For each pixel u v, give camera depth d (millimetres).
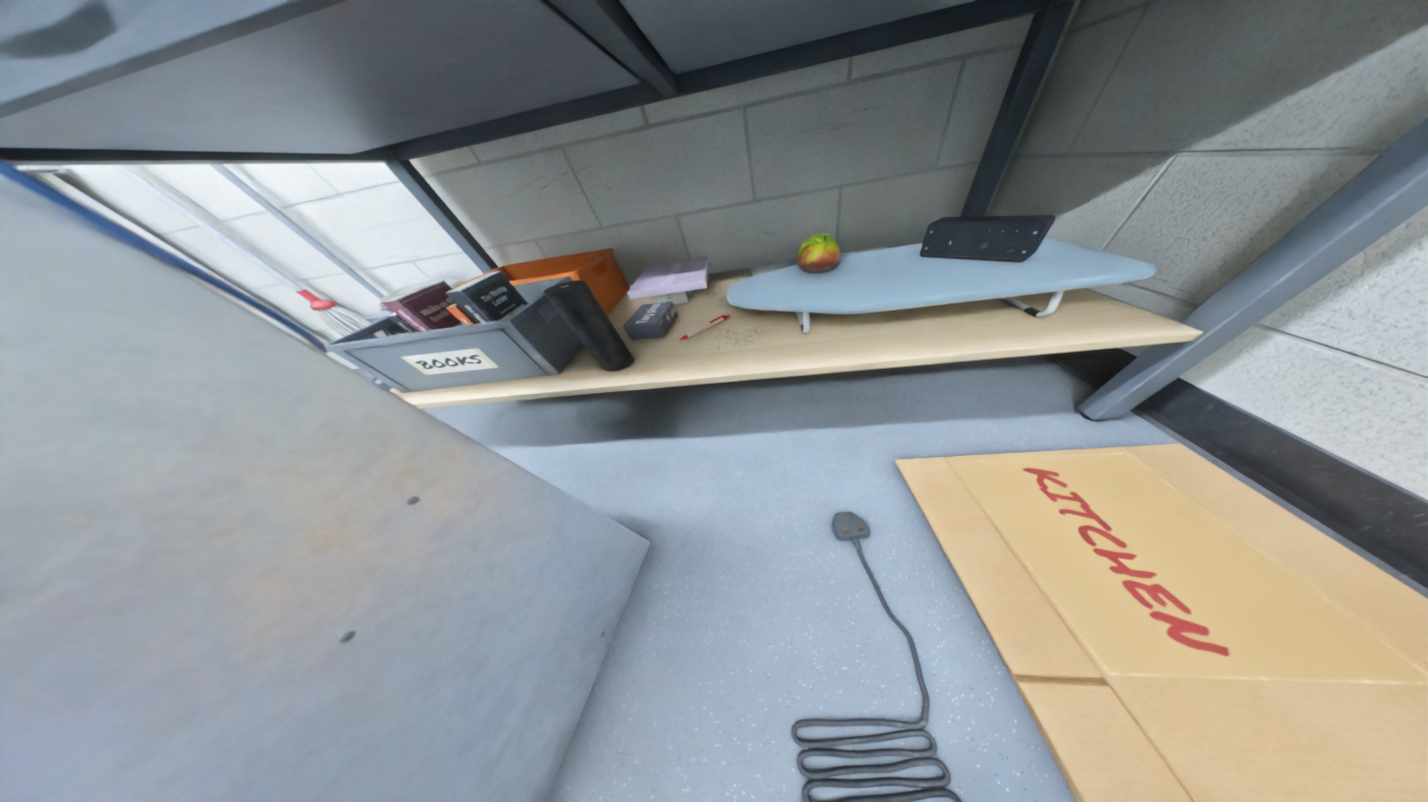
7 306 101
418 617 208
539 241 961
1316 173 363
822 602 411
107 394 115
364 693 183
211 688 136
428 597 214
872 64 643
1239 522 393
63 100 273
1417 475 331
